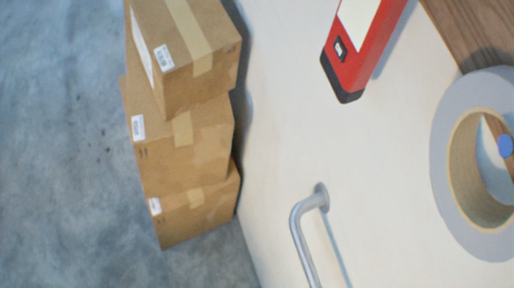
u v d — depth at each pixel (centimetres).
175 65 74.4
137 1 80.5
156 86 82.0
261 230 114.4
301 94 68.7
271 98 83.4
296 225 64.4
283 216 92.4
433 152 27.8
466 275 35.7
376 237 53.9
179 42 77.1
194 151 93.5
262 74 85.5
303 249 62.9
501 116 20.6
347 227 62.2
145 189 100.9
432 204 40.3
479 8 25.7
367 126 50.7
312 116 66.4
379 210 51.8
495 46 25.0
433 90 36.7
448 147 26.1
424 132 39.5
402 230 47.1
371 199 53.4
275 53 75.8
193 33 78.7
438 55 34.7
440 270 40.3
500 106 20.6
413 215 44.3
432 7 31.4
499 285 30.5
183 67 75.3
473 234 24.5
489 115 27.4
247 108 101.6
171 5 81.3
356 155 55.1
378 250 53.9
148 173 94.6
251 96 96.3
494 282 31.3
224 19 81.8
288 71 71.8
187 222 120.0
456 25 29.0
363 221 56.8
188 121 86.9
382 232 52.0
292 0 63.4
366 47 34.6
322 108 62.2
